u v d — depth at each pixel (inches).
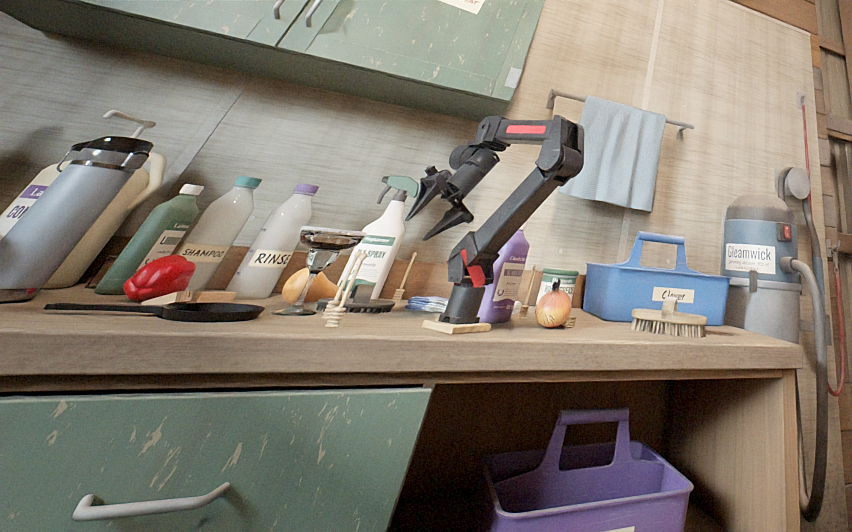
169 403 21.95
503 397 44.71
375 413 25.28
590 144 57.83
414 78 43.41
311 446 23.59
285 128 46.01
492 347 28.96
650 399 51.13
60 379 21.18
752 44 88.13
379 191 47.60
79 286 33.40
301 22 40.73
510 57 49.30
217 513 21.24
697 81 76.72
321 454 23.64
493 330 32.28
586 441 46.47
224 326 25.23
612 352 32.29
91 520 18.80
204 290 37.40
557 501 33.86
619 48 71.60
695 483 43.79
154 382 22.48
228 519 21.32
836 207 91.00
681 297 46.85
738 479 39.38
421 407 26.33
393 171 49.02
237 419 22.77
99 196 28.98
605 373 32.48
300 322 28.38
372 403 25.40
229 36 37.82
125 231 37.60
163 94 42.56
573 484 34.78
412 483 39.04
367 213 46.27
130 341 21.97
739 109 78.70
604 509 31.22
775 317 52.55
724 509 39.58
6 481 19.00
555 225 54.90
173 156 41.05
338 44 41.43
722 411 43.97
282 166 44.56
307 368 24.51
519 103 59.45
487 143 39.13
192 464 21.50
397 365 26.35
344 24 42.64
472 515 37.15
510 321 37.14
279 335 24.62
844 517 56.63
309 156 45.97
